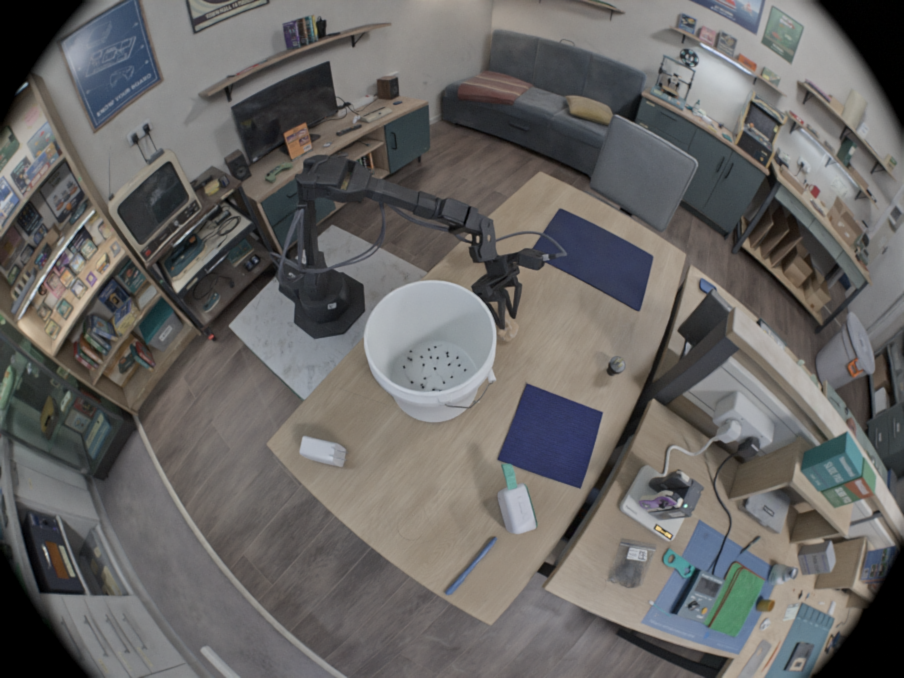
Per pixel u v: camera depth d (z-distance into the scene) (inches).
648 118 71.81
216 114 46.19
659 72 63.13
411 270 37.89
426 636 37.06
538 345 29.27
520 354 28.84
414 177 87.65
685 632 14.03
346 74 66.02
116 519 38.47
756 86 45.51
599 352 28.93
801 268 61.19
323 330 33.67
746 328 15.58
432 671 33.30
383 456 24.57
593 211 38.56
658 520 19.37
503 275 26.11
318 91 57.93
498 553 20.93
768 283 73.58
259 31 38.92
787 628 9.96
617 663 31.25
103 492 40.80
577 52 76.00
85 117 19.19
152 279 45.49
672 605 15.84
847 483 8.48
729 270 74.63
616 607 16.69
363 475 23.78
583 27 71.03
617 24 62.69
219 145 51.99
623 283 32.67
